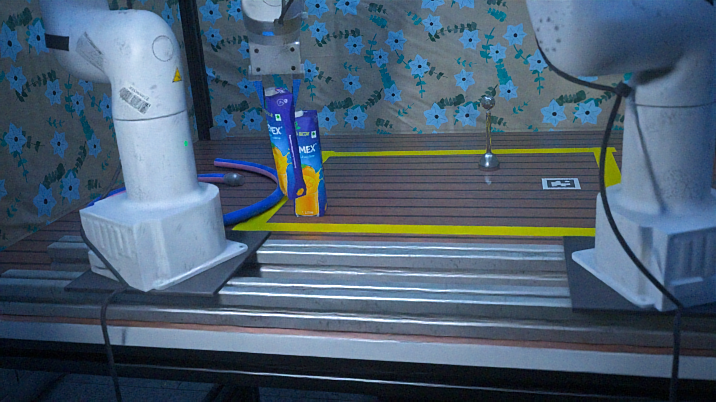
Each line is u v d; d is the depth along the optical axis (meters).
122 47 0.705
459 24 1.440
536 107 1.460
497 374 0.690
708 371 0.630
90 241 0.777
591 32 0.558
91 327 0.772
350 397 1.984
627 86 0.622
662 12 0.569
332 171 1.293
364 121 1.553
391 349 0.696
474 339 0.683
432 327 0.691
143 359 0.798
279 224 1.038
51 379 2.164
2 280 0.805
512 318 0.676
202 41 1.576
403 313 0.701
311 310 0.724
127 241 0.724
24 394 2.045
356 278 0.817
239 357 0.753
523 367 0.670
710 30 0.587
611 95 1.419
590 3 0.553
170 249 0.738
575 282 0.683
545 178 1.161
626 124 0.652
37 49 1.088
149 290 0.736
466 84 1.477
